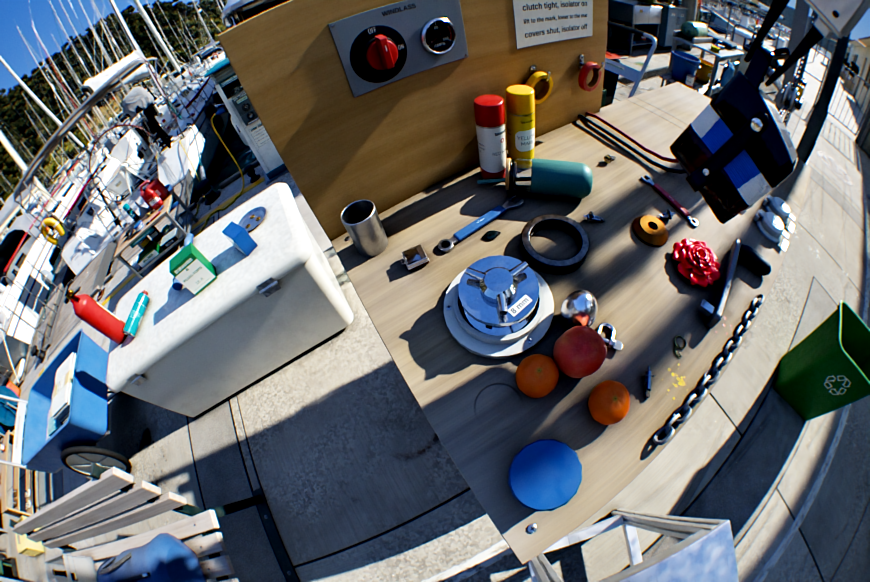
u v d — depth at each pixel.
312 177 0.585
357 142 0.582
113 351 1.004
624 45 3.495
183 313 1.013
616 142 0.738
